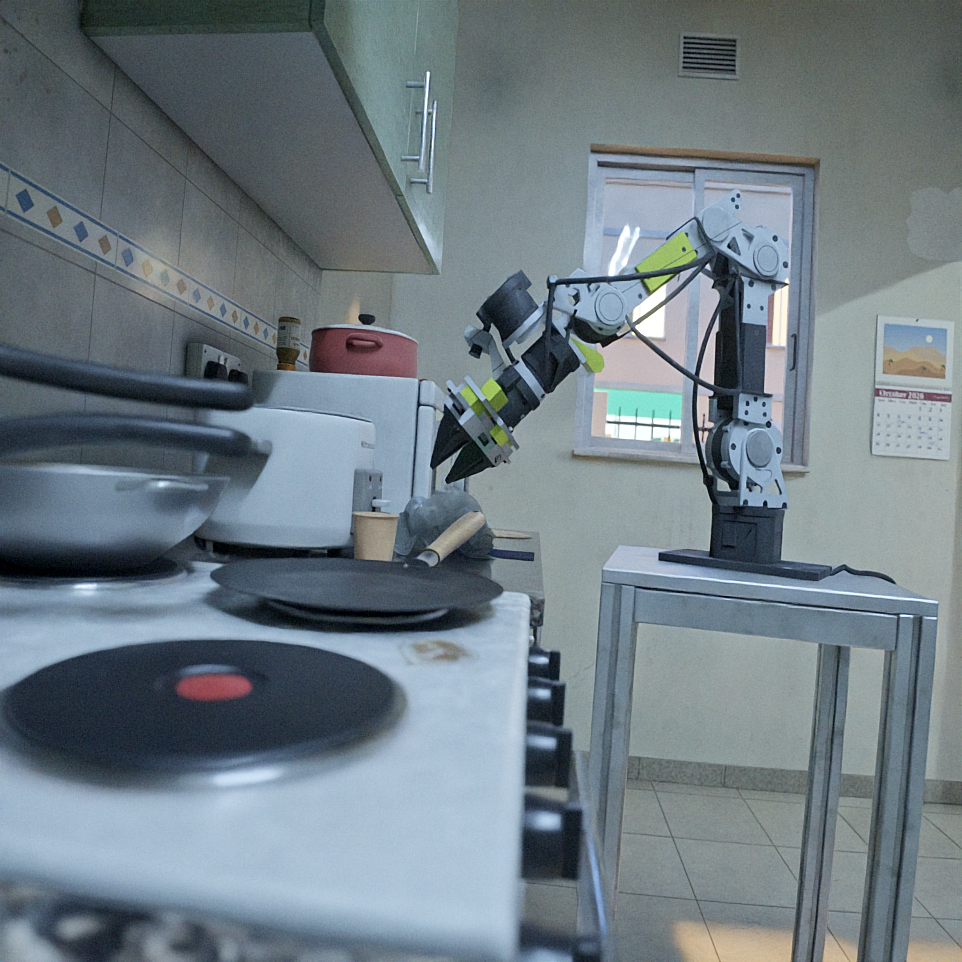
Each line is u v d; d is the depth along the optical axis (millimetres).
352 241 1509
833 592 716
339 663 371
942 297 2437
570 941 227
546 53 2568
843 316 2466
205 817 213
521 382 820
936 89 2447
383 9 1001
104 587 545
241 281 1285
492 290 2572
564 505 2540
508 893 191
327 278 1826
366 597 549
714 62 2506
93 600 504
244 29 772
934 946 1583
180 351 1081
